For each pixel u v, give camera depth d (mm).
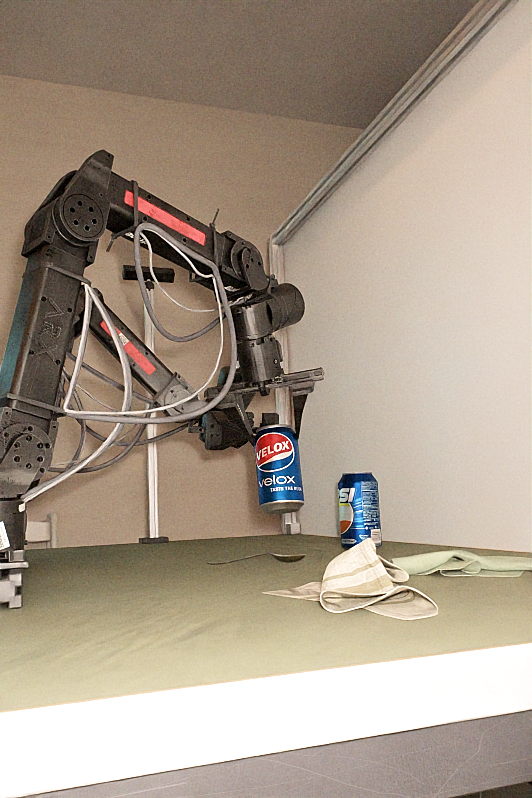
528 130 938
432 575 711
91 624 499
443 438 1122
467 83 1069
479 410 1034
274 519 2630
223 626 467
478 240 1039
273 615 504
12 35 2344
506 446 975
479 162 1039
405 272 1239
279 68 2581
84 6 2224
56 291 734
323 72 2617
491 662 367
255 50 2473
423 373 1180
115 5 2225
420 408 1188
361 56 2533
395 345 1270
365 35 2419
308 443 1659
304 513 1680
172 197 2694
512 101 969
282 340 1799
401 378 1249
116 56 2474
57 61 2488
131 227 817
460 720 357
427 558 707
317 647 388
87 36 2364
